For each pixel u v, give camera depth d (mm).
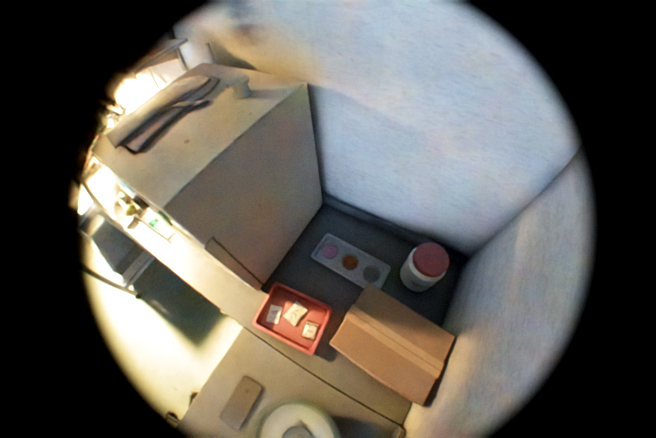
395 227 910
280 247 834
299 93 558
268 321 792
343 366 718
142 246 1699
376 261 884
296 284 862
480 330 503
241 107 510
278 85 556
